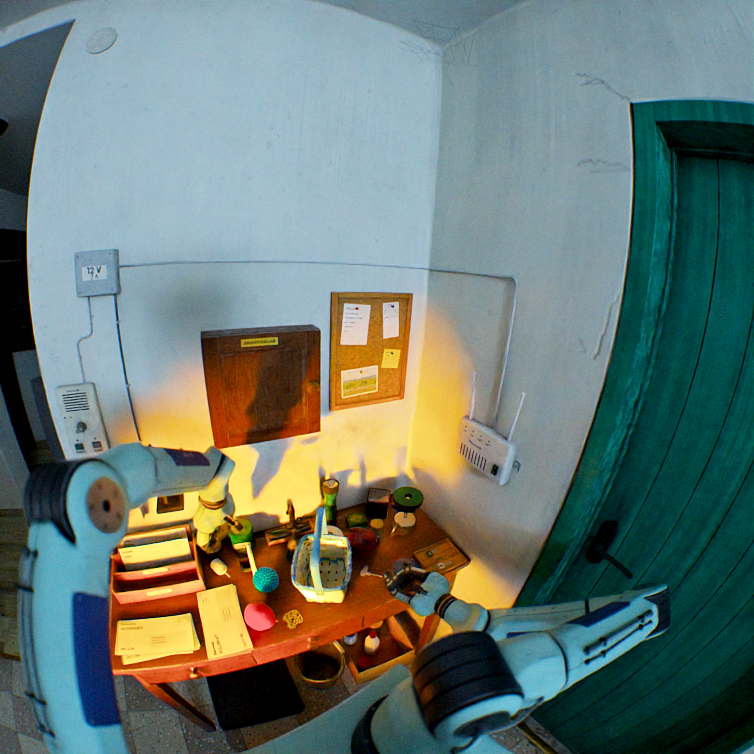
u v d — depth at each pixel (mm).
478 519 904
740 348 398
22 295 1888
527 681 246
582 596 722
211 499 579
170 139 553
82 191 486
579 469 611
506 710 215
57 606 140
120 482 273
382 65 718
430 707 234
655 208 414
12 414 1803
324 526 851
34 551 156
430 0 536
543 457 698
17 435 1838
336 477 1083
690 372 501
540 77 534
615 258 504
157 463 363
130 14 343
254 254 746
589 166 507
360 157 793
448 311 952
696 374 489
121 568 673
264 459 926
